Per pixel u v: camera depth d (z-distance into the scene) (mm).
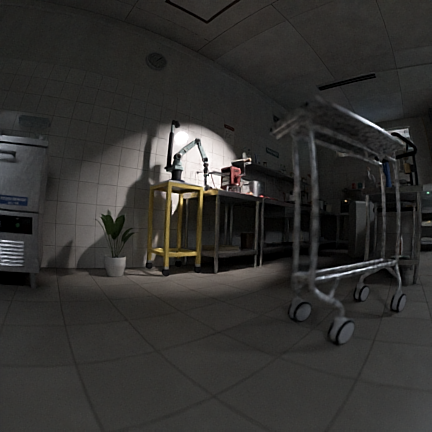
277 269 2327
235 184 2392
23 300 765
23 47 1158
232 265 2585
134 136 2150
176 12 1881
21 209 898
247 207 3288
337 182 4843
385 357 457
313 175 751
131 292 1305
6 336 428
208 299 1304
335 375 454
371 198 1855
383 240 1034
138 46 2100
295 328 850
